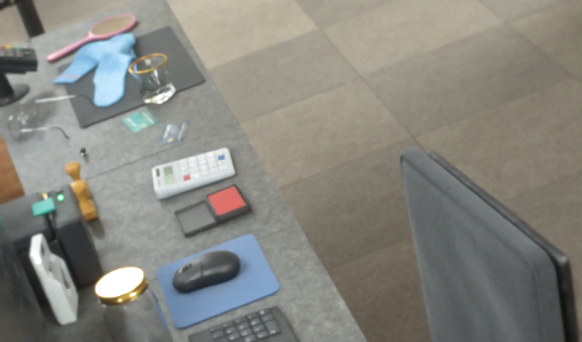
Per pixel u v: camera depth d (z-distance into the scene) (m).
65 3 6.003
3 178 2.669
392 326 3.354
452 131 4.099
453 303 2.122
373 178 3.989
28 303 2.016
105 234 2.520
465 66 4.440
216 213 2.459
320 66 4.740
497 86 4.264
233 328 2.109
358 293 3.513
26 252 2.323
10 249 2.024
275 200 2.457
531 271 1.820
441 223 2.057
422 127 4.170
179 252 2.393
